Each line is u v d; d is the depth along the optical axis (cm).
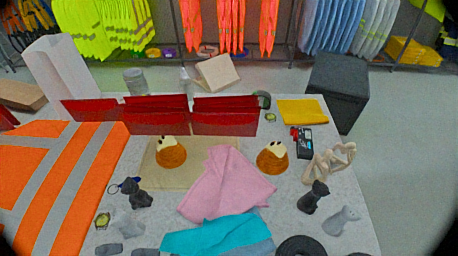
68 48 61.0
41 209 47.7
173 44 264.9
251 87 211.5
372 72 229.3
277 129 66.7
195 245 42.5
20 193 50.6
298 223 45.9
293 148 61.1
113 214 38.0
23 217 45.8
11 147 62.4
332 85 142.0
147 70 240.2
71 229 44.5
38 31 227.1
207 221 43.1
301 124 67.2
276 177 54.5
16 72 255.7
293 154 59.6
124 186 42.4
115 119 69.9
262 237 42.2
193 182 53.9
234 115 57.1
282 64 242.8
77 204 49.1
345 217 37.7
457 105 186.9
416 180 131.4
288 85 212.6
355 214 36.9
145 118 59.5
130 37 202.7
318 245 39.0
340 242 42.3
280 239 43.6
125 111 61.7
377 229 110.8
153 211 48.6
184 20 186.6
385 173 137.0
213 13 237.4
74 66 64.1
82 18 186.7
